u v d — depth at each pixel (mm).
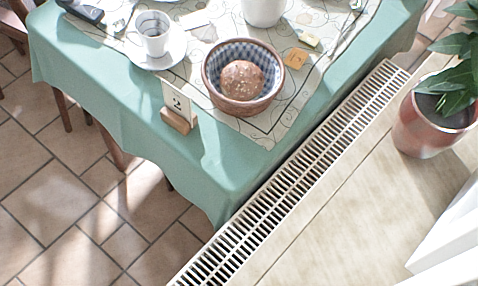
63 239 1538
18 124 1699
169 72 923
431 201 725
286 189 879
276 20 969
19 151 1655
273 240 680
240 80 853
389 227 702
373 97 970
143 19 888
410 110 670
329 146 915
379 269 674
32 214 1565
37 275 1485
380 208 713
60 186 1612
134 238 1557
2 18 1314
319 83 941
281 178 886
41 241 1530
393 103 795
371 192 723
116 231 1564
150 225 1580
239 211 845
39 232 1541
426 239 646
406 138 709
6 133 1680
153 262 1529
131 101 891
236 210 903
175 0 974
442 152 762
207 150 860
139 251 1540
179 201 1623
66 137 1691
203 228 1589
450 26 2051
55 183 1616
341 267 671
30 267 1494
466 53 558
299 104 915
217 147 864
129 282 1497
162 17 889
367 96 972
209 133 875
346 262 674
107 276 1500
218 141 869
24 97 1745
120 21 959
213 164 849
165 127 873
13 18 1317
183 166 886
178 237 1570
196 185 910
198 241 1569
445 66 836
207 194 910
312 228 692
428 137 671
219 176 840
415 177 740
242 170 849
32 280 1478
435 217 714
